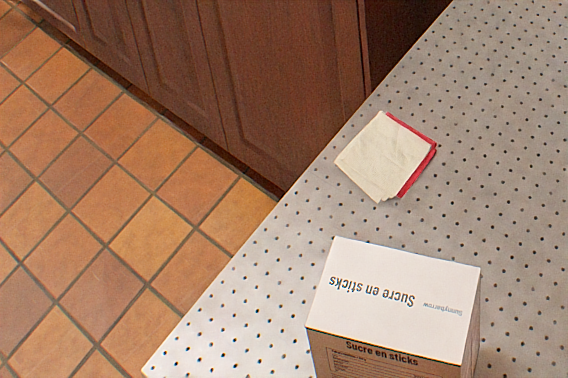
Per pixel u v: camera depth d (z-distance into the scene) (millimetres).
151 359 1034
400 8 1683
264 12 1761
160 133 2391
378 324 921
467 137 1320
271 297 1110
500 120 1348
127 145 2354
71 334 1920
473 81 1407
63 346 1896
